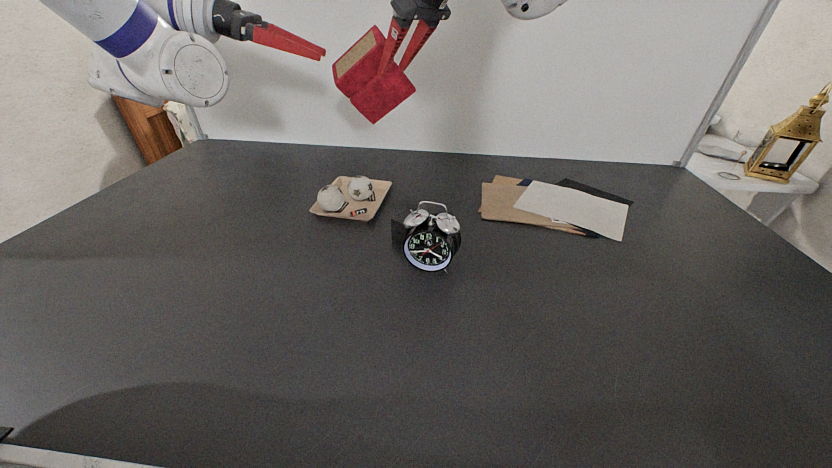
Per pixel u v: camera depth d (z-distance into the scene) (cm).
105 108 141.4
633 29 95.7
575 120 112.7
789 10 134.8
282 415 44.7
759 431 44.0
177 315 58.5
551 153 120.5
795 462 41.0
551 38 99.3
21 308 59.2
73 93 128.8
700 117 107.7
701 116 107.4
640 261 73.0
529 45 101.0
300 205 90.6
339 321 58.0
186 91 46.3
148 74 45.3
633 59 100.1
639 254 75.1
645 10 92.8
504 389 48.2
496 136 119.1
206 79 48.1
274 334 55.5
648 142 114.3
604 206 92.3
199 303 60.9
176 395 46.7
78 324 56.6
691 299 63.7
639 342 55.4
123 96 52.6
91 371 49.5
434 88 111.7
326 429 43.3
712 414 45.7
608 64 101.7
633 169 114.3
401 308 60.7
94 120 137.3
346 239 78.0
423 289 64.8
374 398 46.8
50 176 123.3
